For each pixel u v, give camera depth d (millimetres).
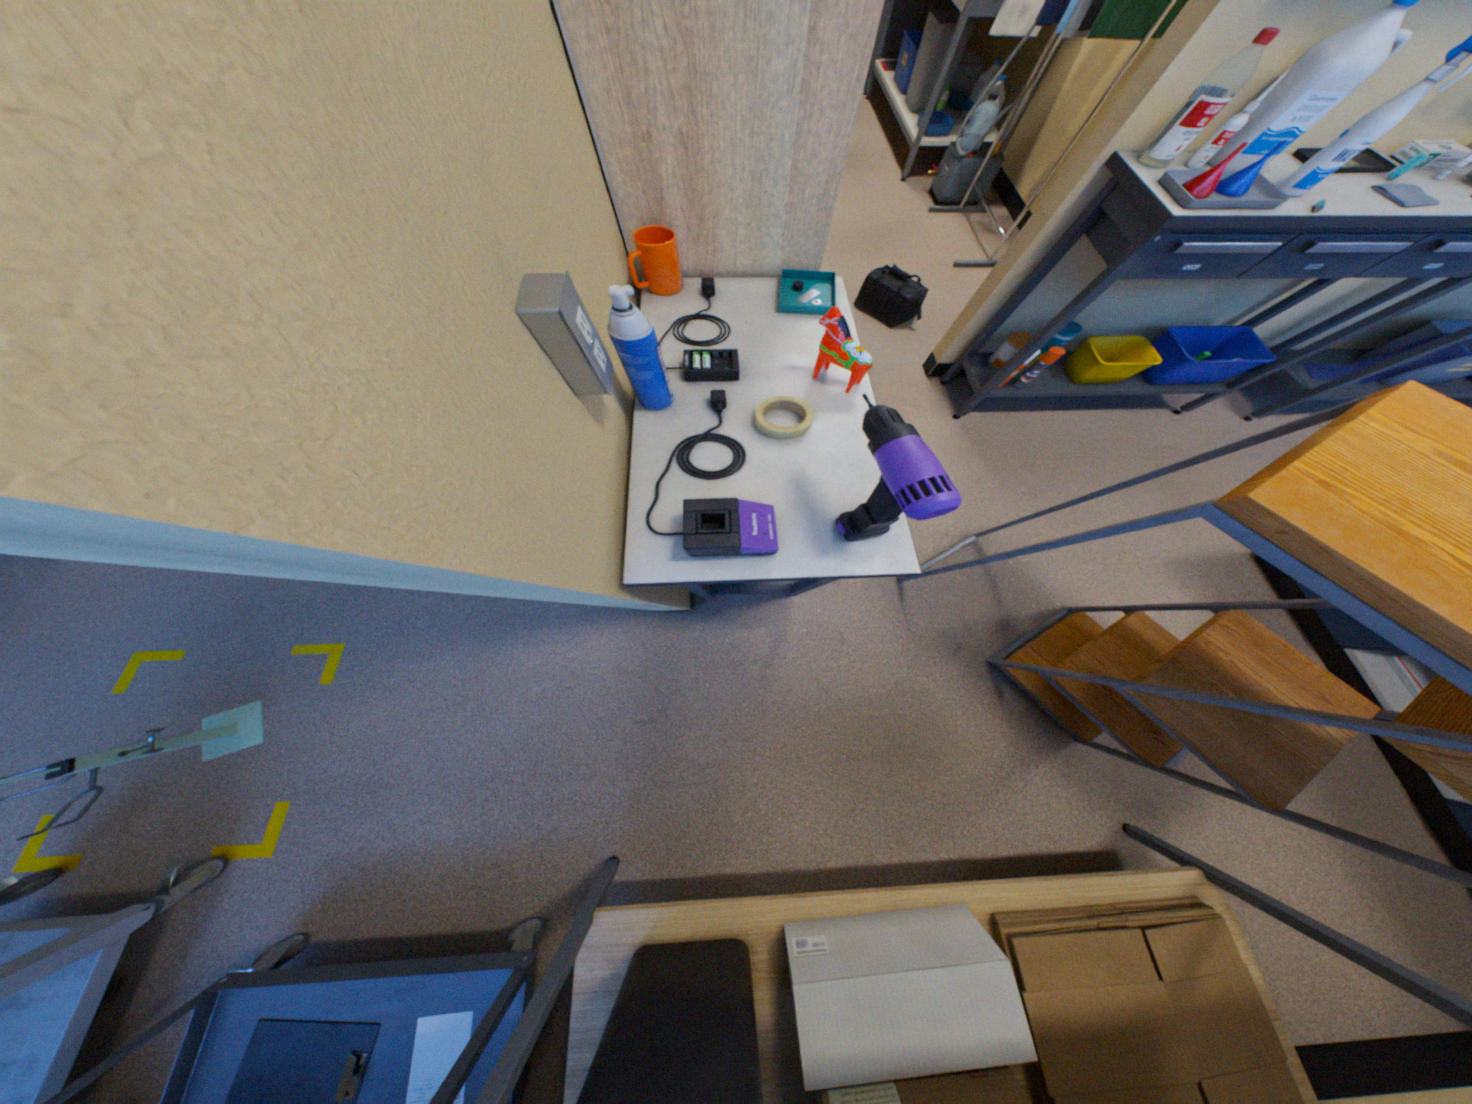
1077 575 1404
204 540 123
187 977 929
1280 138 822
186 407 108
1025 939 797
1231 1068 732
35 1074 727
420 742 1141
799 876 1033
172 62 110
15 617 1260
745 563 470
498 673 1224
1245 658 842
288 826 1052
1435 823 1101
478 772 1113
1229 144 860
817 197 573
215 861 998
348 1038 790
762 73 439
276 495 129
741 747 1154
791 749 1155
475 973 836
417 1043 791
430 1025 802
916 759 1152
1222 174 856
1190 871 903
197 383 111
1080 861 1060
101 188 96
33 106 87
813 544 482
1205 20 722
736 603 1333
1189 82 808
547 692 1204
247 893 994
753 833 1069
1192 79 803
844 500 509
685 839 1060
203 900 986
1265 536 443
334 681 1203
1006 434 1663
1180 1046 738
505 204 282
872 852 1058
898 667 1258
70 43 92
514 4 313
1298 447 488
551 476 328
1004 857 1060
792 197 571
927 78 2258
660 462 527
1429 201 842
